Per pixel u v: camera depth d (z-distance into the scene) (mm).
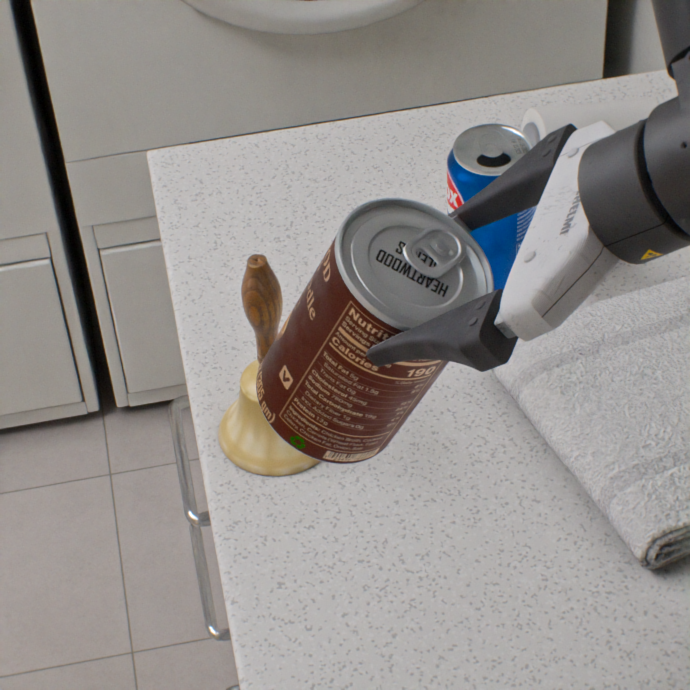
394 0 1973
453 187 1192
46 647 2149
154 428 2412
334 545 1094
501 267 1224
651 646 1026
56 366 2330
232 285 1277
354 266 748
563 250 671
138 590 2206
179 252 1307
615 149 666
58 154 2481
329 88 2100
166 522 2286
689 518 1049
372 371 763
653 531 1046
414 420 1169
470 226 788
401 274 756
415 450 1149
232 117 2102
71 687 2104
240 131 2119
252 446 1138
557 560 1076
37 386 2348
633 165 656
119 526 2285
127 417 2430
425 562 1080
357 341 753
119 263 2226
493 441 1151
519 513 1105
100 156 2105
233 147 1398
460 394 1184
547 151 752
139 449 2384
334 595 1065
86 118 2063
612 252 677
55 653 2142
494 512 1107
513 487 1121
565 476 1126
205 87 2064
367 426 797
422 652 1031
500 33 2092
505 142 1195
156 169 1383
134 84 2042
